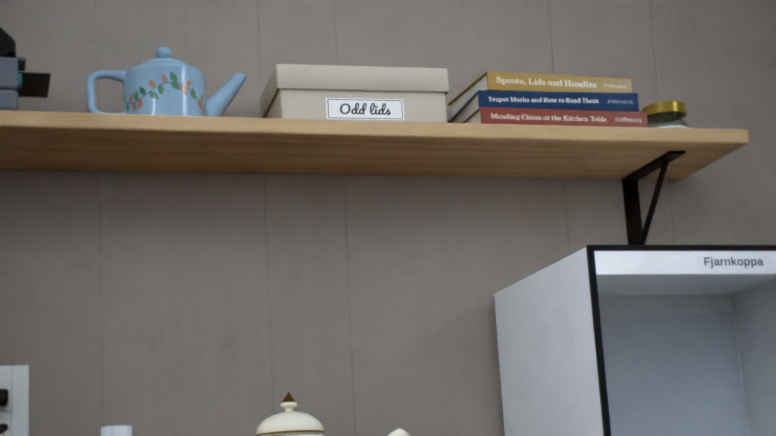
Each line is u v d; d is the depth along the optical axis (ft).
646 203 6.281
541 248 6.096
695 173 6.381
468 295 5.956
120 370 5.498
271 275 5.742
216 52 5.888
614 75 6.379
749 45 6.605
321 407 5.680
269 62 5.942
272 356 5.672
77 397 5.433
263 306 5.705
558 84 5.706
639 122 5.738
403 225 5.946
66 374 5.440
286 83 5.410
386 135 5.378
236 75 5.561
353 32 6.077
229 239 5.728
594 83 5.761
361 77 5.489
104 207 5.619
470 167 5.915
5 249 5.481
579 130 5.604
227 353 5.624
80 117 5.070
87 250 5.564
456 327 5.911
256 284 5.717
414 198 5.986
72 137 5.164
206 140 5.295
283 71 5.418
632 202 6.241
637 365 5.990
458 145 5.564
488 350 5.927
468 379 5.875
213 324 5.634
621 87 5.798
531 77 5.673
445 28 6.200
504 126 5.519
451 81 6.153
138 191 5.670
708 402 6.041
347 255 5.852
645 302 6.068
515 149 5.674
